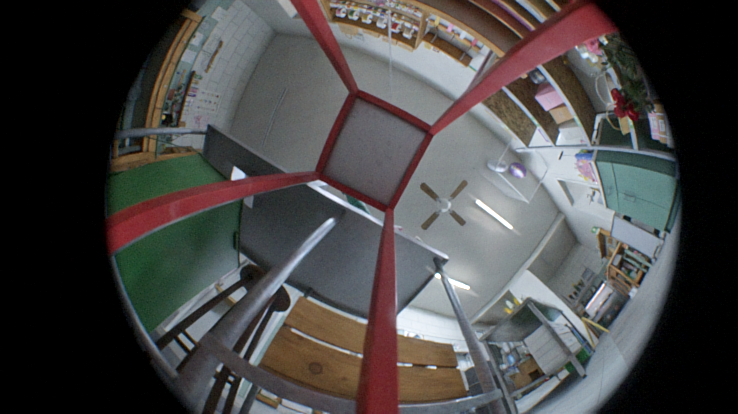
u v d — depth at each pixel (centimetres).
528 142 130.6
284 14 87.4
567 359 31.6
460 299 333.0
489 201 254.5
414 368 22.5
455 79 150.9
